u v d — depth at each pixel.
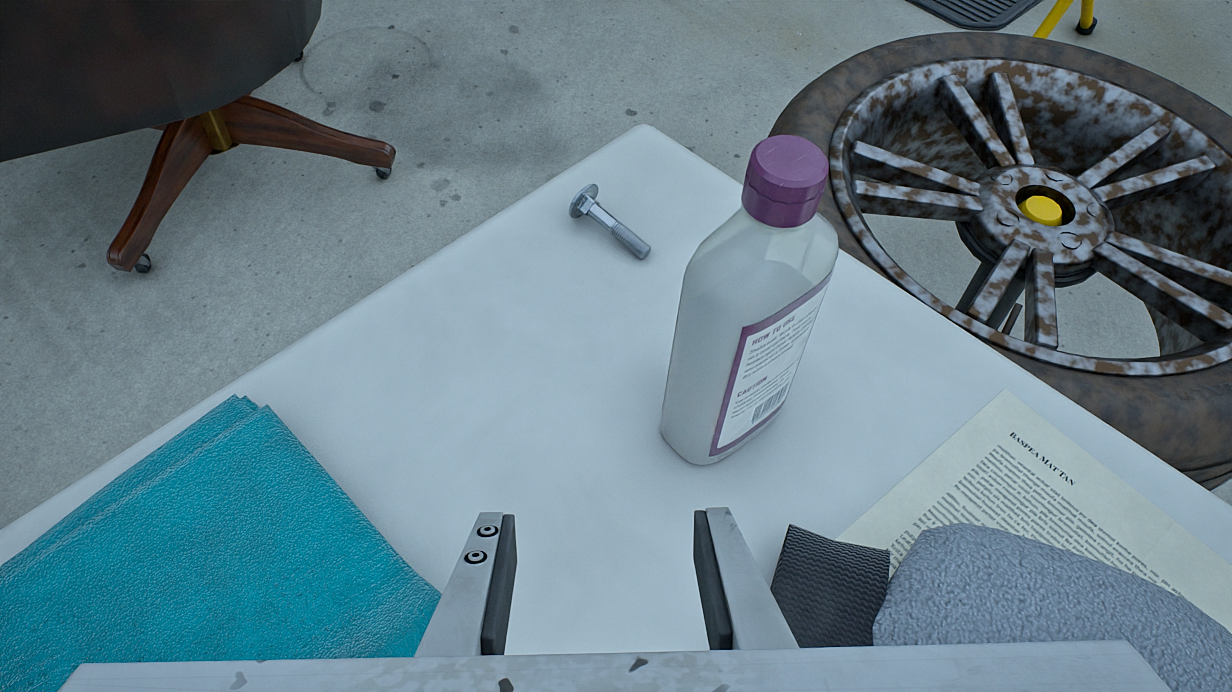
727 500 0.489
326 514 0.457
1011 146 1.012
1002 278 0.869
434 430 0.509
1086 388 0.765
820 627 0.419
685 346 0.428
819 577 0.435
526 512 0.479
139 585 0.432
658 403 0.527
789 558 0.441
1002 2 2.179
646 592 0.454
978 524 0.485
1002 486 0.501
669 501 0.487
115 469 0.485
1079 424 0.530
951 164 1.181
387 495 0.482
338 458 0.495
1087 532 0.485
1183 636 0.414
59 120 1.211
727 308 0.386
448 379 0.531
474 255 0.595
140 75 1.212
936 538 0.447
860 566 0.440
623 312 0.569
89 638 0.415
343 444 0.501
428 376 0.532
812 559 0.442
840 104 1.011
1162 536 0.485
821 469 0.503
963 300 1.089
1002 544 0.444
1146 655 0.405
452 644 0.114
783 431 0.518
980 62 1.073
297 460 0.476
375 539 0.449
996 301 0.844
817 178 0.352
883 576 0.437
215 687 0.078
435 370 0.535
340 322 0.555
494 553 0.135
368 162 1.645
